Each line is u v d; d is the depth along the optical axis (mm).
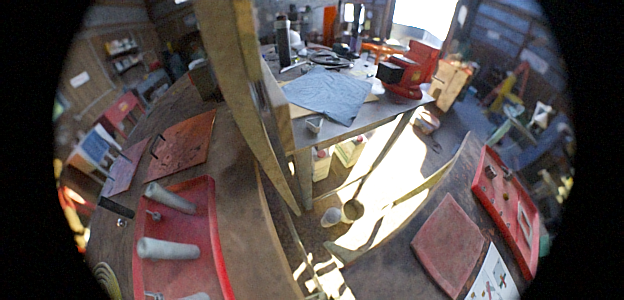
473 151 230
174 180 171
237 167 208
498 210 102
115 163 151
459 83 1332
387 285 87
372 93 387
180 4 1611
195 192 163
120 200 96
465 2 1371
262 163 258
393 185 1011
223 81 123
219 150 231
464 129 1613
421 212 150
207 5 62
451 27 1971
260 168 1125
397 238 130
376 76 377
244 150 235
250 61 123
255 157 248
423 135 1463
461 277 57
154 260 56
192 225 125
